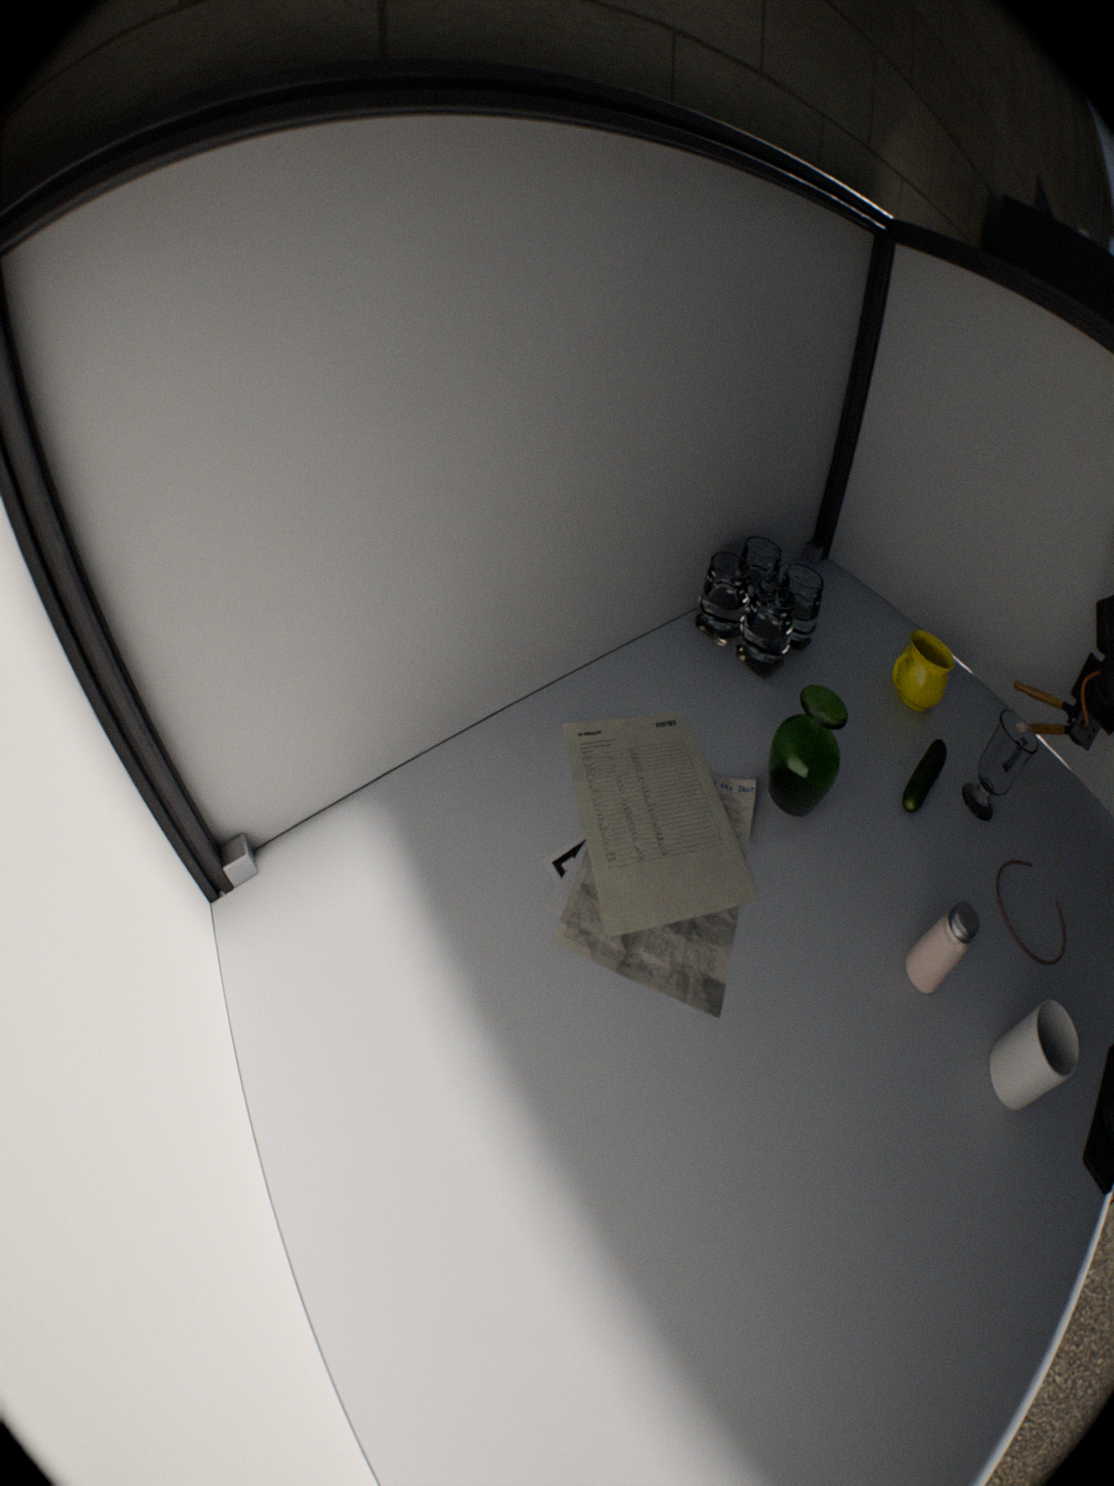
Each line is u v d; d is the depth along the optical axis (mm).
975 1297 301
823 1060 483
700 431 746
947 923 473
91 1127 198
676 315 603
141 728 432
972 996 502
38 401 256
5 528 253
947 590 902
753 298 654
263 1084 466
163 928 418
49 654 313
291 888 612
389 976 550
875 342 827
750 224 573
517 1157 441
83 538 341
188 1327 190
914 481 887
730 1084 477
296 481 455
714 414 743
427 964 560
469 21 310
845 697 837
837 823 673
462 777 726
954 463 791
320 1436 238
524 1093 478
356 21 263
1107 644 481
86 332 260
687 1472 264
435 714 731
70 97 143
